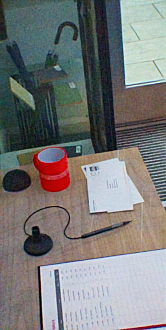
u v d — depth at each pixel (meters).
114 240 1.382
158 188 3.053
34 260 1.353
